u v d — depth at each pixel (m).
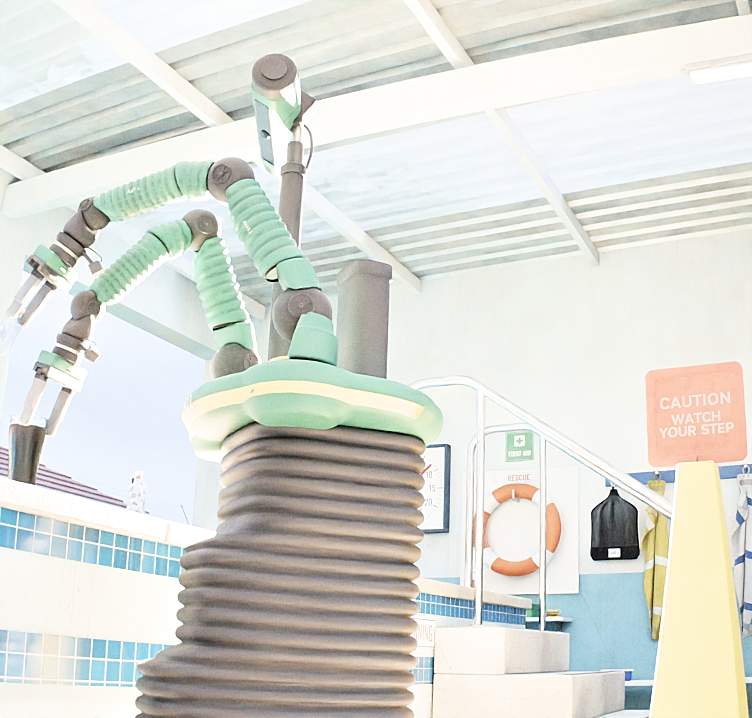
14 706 1.707
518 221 6.212
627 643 5.803
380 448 1.815
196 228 2.082
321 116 4.579
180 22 4.254
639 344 6.325
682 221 6.136
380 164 5.536
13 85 4.695
